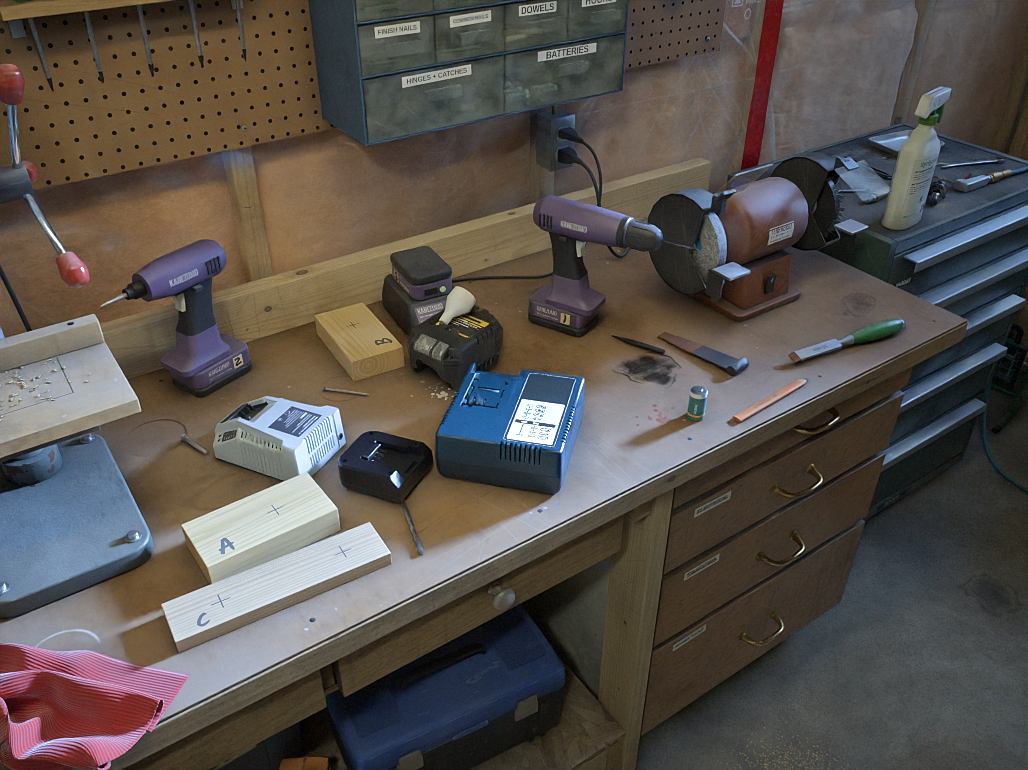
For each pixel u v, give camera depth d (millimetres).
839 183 2037
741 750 1873
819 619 2164
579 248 1471
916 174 1755
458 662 1579
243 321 1493
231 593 1027
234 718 1029
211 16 1255
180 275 1276
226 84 1312
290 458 1177
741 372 1443
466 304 1408
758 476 1531
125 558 1066
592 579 1712
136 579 1069
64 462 1205
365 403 1369
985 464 2652
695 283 1494
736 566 1649
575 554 1279
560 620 1892
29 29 1136
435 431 1311
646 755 1863
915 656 2073
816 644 2102
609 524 1293
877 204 1938
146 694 902
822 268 1747
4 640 992
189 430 1311
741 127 2104
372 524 1149
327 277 1547
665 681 1708
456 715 1493
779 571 1788
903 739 1894
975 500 2520
